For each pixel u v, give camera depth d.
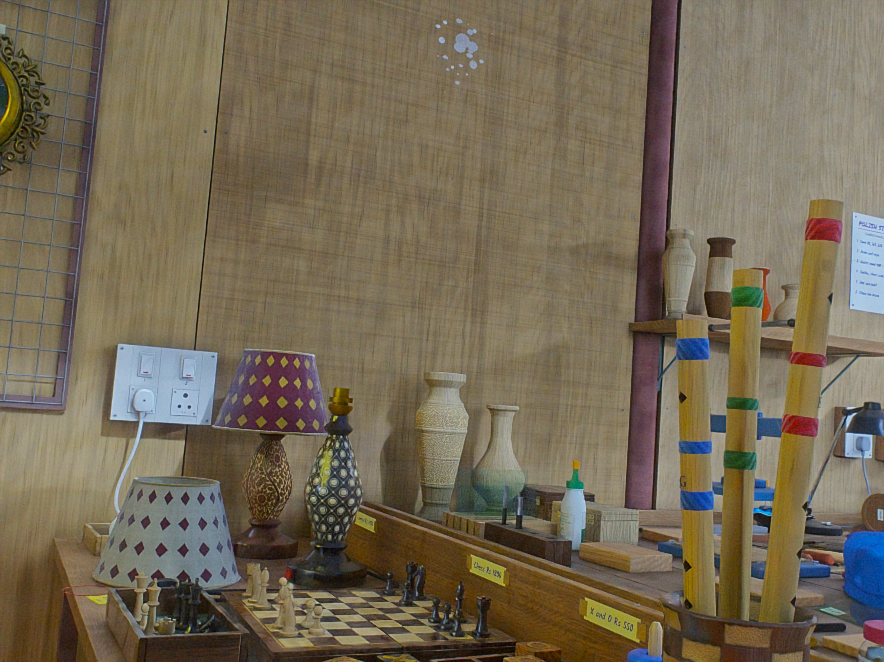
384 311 2.043
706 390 0.582
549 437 2.225
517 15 2.241
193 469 1.837
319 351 1.969
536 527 1.695
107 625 1.109
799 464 0.564
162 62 1.847
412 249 2.081
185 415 1.778
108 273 1.781
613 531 1.749
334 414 1.495
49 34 1.753
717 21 2.542
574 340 2.272
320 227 1.983
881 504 2.087
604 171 2.339
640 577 1.433
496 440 1.998
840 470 2.679
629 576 1.435
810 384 0.565
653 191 2.393
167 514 1.350
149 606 1.040
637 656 0.814
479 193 2.168
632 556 1.469
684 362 0.584
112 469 1.767
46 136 1.742
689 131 2.476
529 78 2.248
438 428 1.889
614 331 2.330
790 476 0.565
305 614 1.137
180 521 1.352
